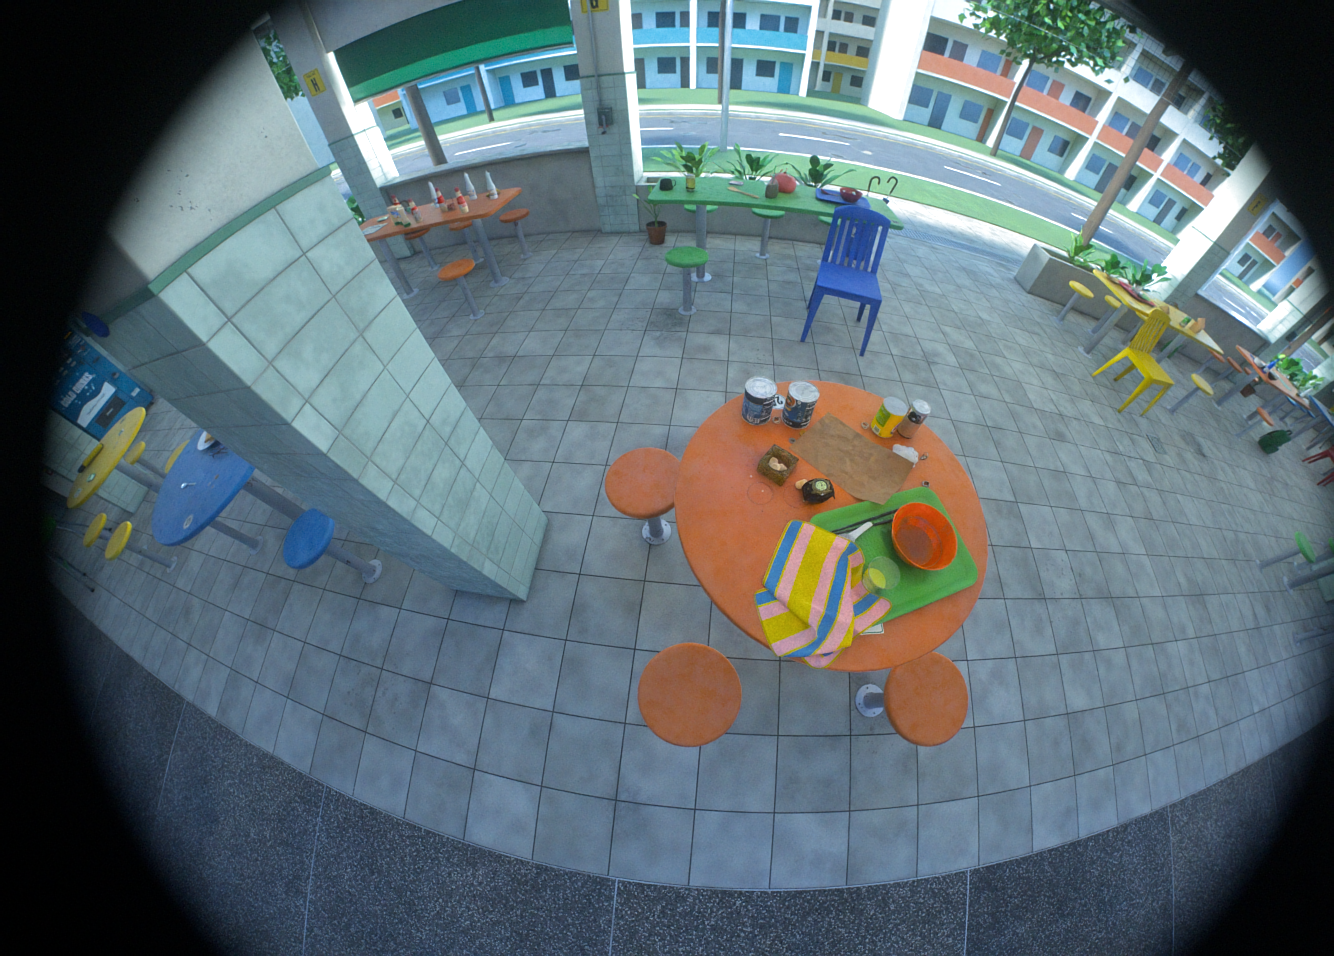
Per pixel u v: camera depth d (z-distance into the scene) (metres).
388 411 0.720
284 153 0.317
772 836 1.113
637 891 1.004
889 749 1.259
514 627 1.474
